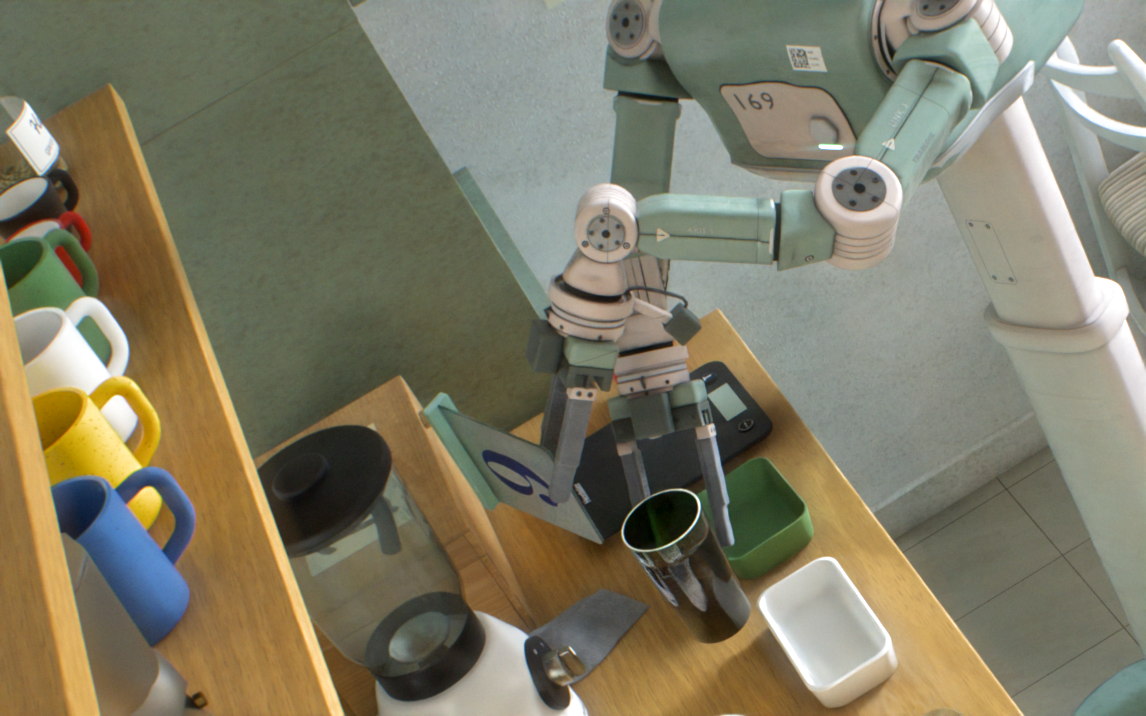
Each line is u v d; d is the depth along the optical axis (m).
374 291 2.462
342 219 2.407
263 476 2.002
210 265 2.378
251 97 2.306
